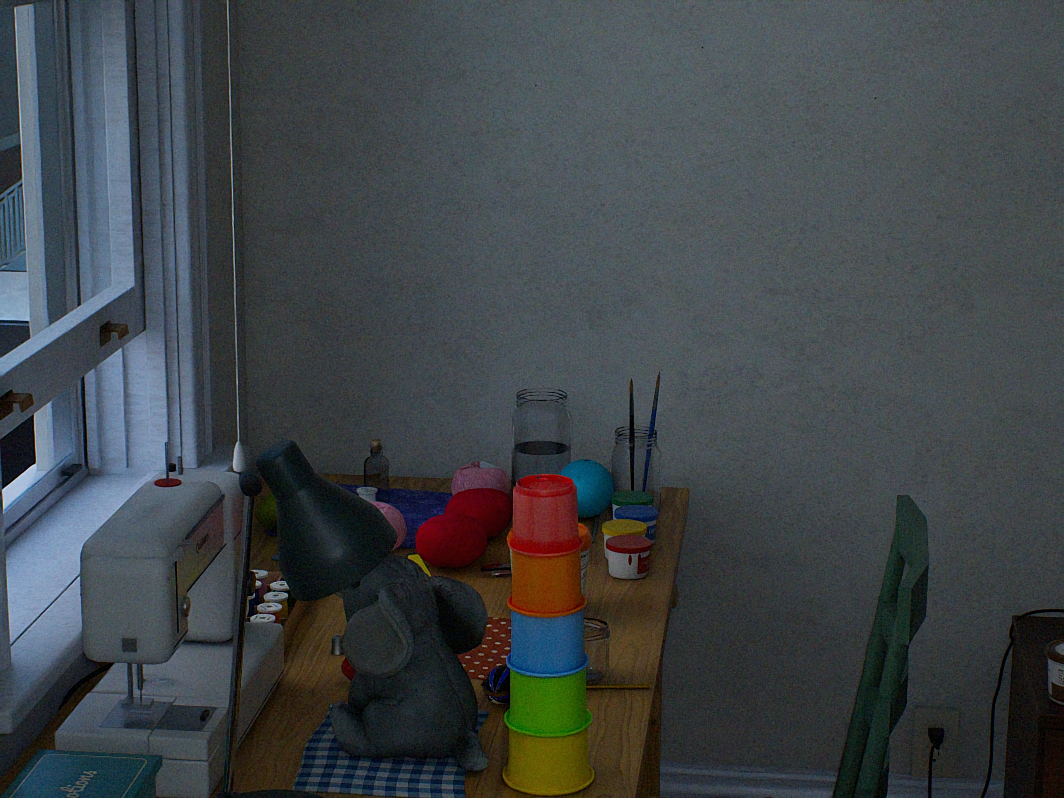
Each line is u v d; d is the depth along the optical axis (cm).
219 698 256.7
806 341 361.5
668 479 369.7
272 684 275.5
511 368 368.2
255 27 359.6
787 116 353.3
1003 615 368.7
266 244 368.0
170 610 243.5
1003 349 358.2
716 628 374.9
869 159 353.4
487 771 255.7
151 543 243.5
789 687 375.9
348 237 366.1
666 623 305.7
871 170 353.8
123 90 317.5
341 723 257.4
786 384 363.6
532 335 366.5
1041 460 361.8
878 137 352.4
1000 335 357.7
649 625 303.0
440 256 365.1
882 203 354.8
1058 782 327.2
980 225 353.9
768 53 351.3
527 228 362.4
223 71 351.6
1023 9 345.3
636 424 368.1
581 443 369.9
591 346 365.8
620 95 355.5
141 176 324.1
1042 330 356.7
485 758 254.1
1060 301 355.3
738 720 378.3
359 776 253.8
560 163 359.2
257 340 372.1
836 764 378.2
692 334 363.4
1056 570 365.8
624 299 363.3
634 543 321.8
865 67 350.1
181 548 248.2
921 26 347.6
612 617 306.0
